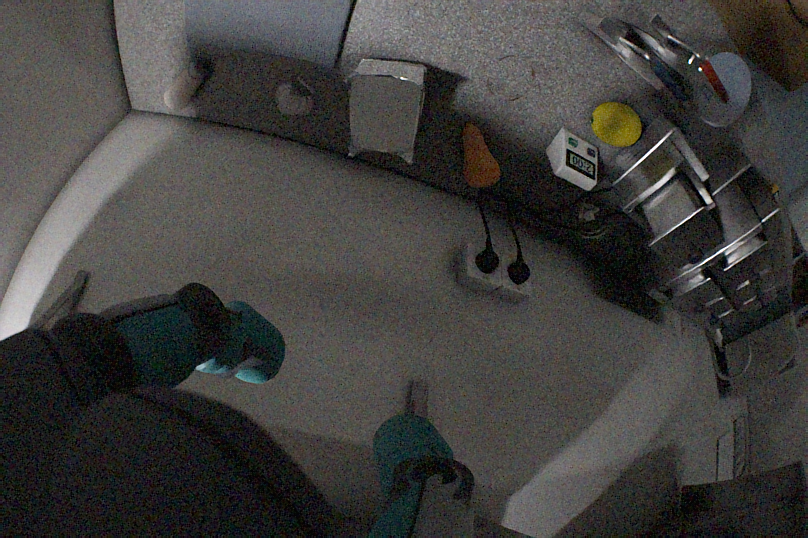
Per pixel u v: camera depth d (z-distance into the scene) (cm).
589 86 32.8
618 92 31.7
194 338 6.1
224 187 42.0
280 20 29.2
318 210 46.4
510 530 24.4
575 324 56.0
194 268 34.7
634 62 23.3
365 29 31.7
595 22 20.6
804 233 61.5
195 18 25.8
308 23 30.0
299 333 36.7
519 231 62.4
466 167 47.5
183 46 30.6
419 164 53.7
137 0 18.8
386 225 49.8
